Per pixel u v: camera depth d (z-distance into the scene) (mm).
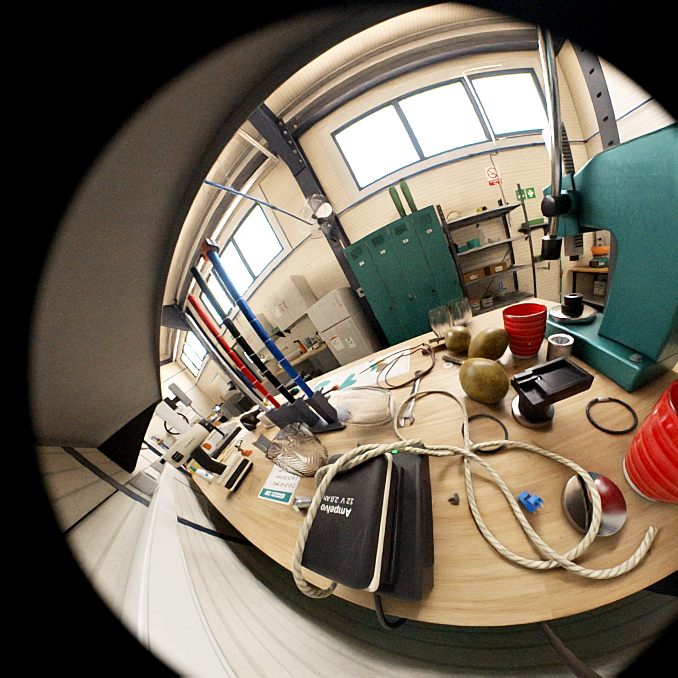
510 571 68
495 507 118
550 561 58
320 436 342
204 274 1748
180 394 462
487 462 160
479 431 198
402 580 69
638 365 92
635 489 52
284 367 278
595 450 100
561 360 140
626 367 108
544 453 129
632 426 85
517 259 1628
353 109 619
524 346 242
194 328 229
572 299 201
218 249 157
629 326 103
